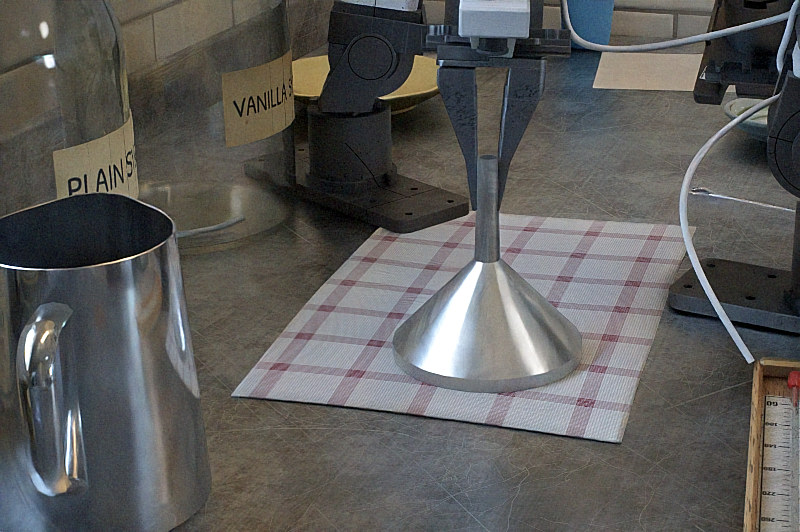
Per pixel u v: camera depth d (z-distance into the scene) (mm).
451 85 829
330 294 960
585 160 1219
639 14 1649
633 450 761
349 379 842
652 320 910
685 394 819
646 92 1415
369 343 889
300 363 863
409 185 1131
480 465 750
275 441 778
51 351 613
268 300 957
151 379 671
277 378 845
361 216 1089
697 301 915
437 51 828
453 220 1086
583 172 1190
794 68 841
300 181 1145
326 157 1113
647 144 1257
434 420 796
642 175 1180
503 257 1016
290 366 860
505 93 828
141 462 677
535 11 854
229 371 859
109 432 665
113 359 657
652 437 773
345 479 739
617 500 715
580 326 905
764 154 1224
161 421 680
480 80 1470
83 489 664
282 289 973
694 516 700
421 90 1394
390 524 699
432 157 1236
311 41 1592
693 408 803
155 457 681
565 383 832
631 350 870
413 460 756
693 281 940
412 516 705
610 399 812
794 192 853
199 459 710
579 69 1503
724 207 1105
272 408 814
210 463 758
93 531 677
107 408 662
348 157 1108
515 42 824
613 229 1061
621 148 1248
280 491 730
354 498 722
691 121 1319
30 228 719
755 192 1135
